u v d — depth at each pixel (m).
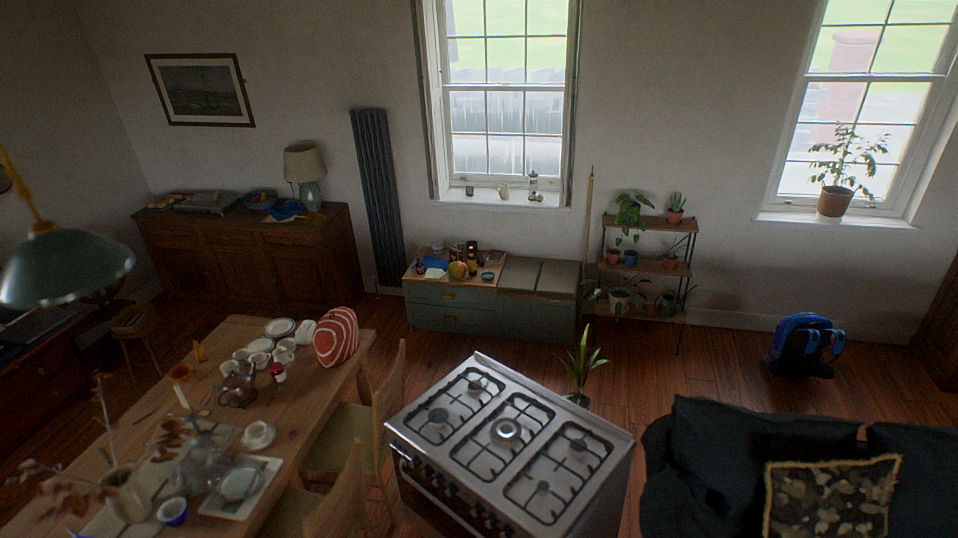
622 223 3.615
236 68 3.818
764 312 3.914
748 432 2.061
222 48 3.777
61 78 3.814
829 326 3.281
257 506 2.015
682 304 3.705
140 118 4.267
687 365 3.693
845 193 3.402
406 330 4.184
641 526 1.790
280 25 3.590
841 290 3.685
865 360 3.657
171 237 4.248
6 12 3.433
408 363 3.842
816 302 3.776
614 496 2.205
